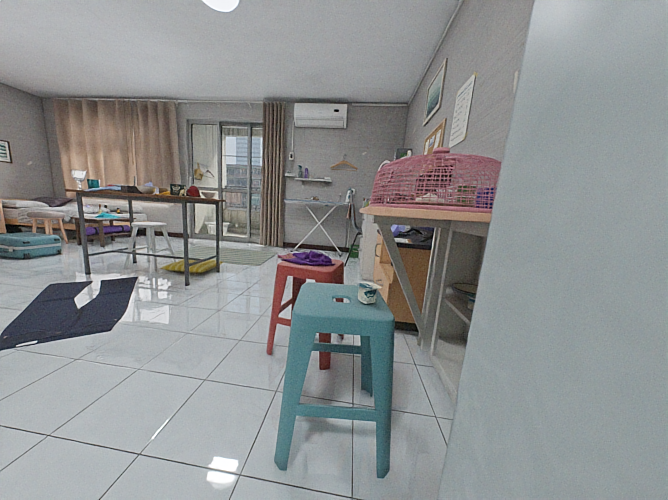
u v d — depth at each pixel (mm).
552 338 90
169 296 1753
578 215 84
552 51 103
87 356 1054
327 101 3690
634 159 69
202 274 2324
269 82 3236
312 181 3947
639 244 66
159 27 2332
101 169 4312
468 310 932
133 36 2490
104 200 4505
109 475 614
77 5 2128
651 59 67
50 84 3759
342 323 601
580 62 89
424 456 716
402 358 1193
